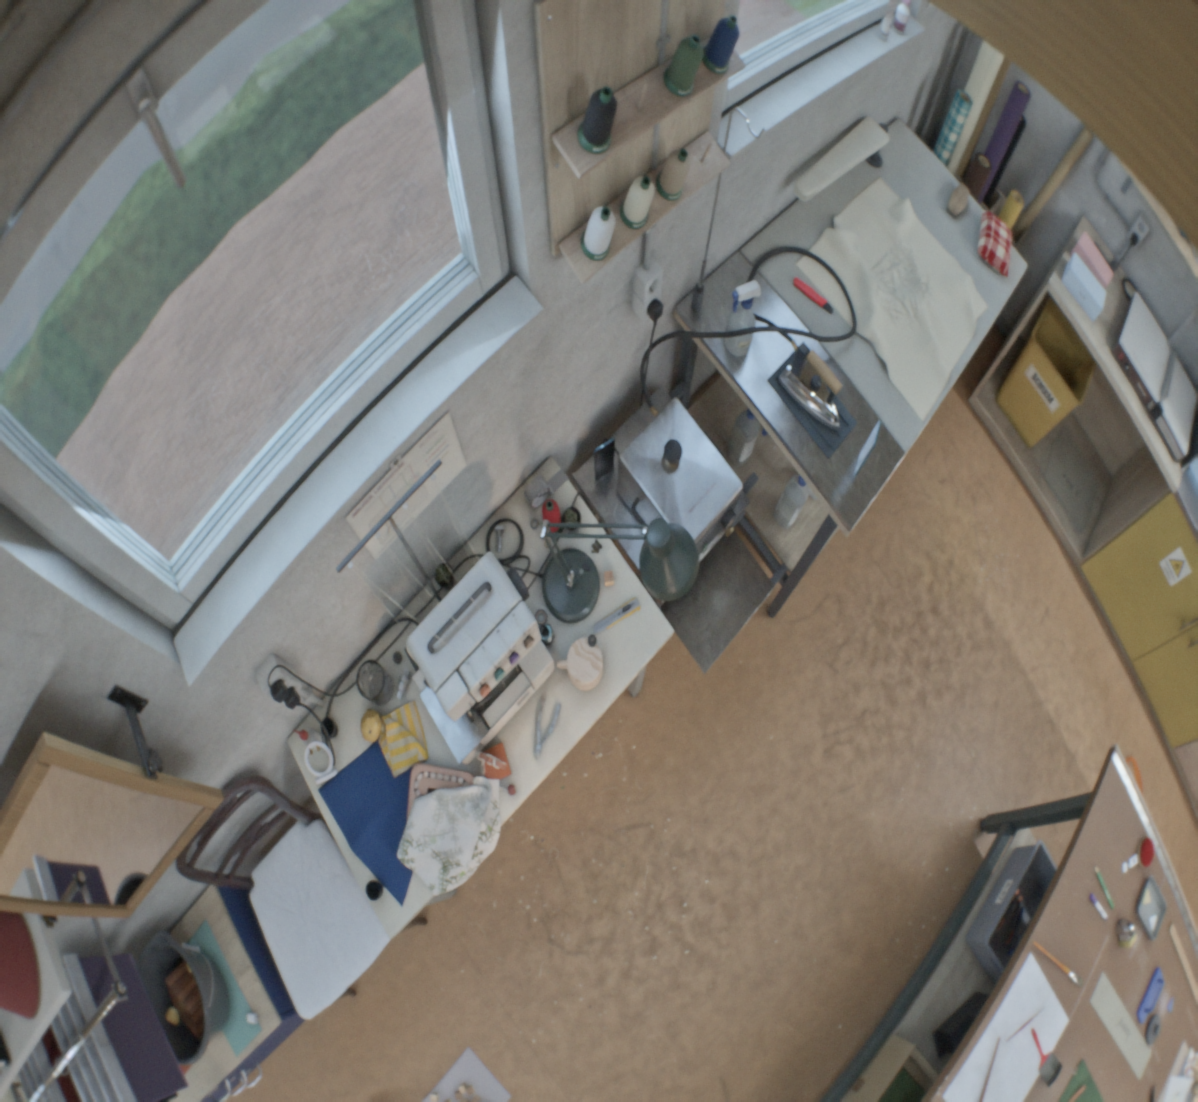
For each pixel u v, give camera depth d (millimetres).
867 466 1743
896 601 2575
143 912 1474
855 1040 2087
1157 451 1806
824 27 1537
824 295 1897
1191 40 253
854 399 1802
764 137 1593
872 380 1818
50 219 465
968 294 1904
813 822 2335
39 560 675
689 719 2444
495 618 1457
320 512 1177
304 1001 1684
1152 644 2218
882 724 2435
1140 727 2392
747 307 1687
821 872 2281
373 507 1351
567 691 1706
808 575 2602
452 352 1272
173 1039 1435
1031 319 2748
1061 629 2540
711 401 2468
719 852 2308
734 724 2439
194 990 1502
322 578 1360
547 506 1725
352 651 1676
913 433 1773
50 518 686
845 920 2226
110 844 943
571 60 935
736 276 1911
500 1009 2135
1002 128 2025
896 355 1845
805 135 1755
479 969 2176
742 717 2446
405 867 1569
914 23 1702
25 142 350
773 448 2419
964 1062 1282
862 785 2370
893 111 2132
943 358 1844
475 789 1590
